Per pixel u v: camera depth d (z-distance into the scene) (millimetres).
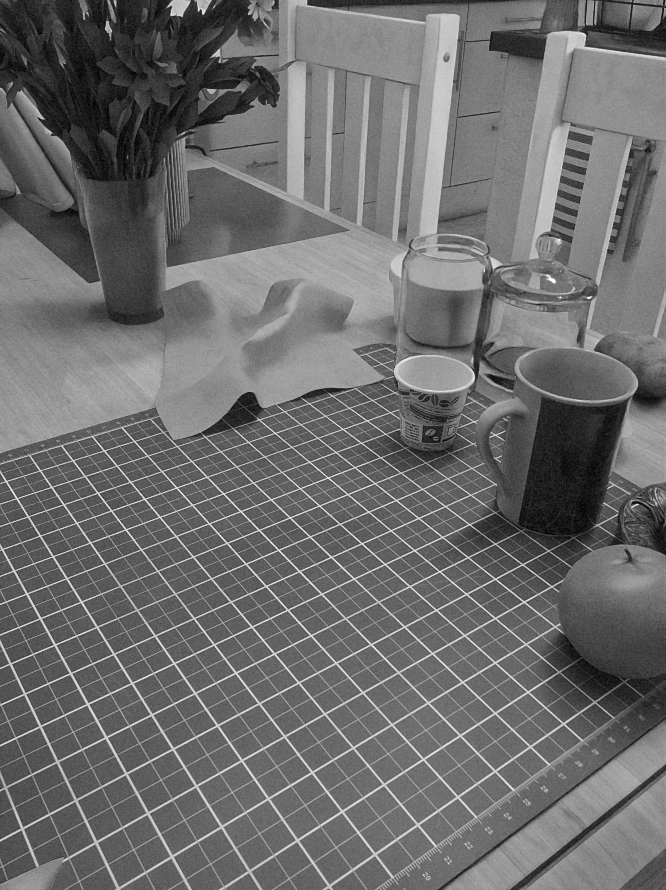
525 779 399
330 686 445
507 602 504
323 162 1496
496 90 3461
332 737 417
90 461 623
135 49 647
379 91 3098
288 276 968
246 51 2701
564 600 448
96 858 360
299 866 360
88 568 521
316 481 609
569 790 396
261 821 377
